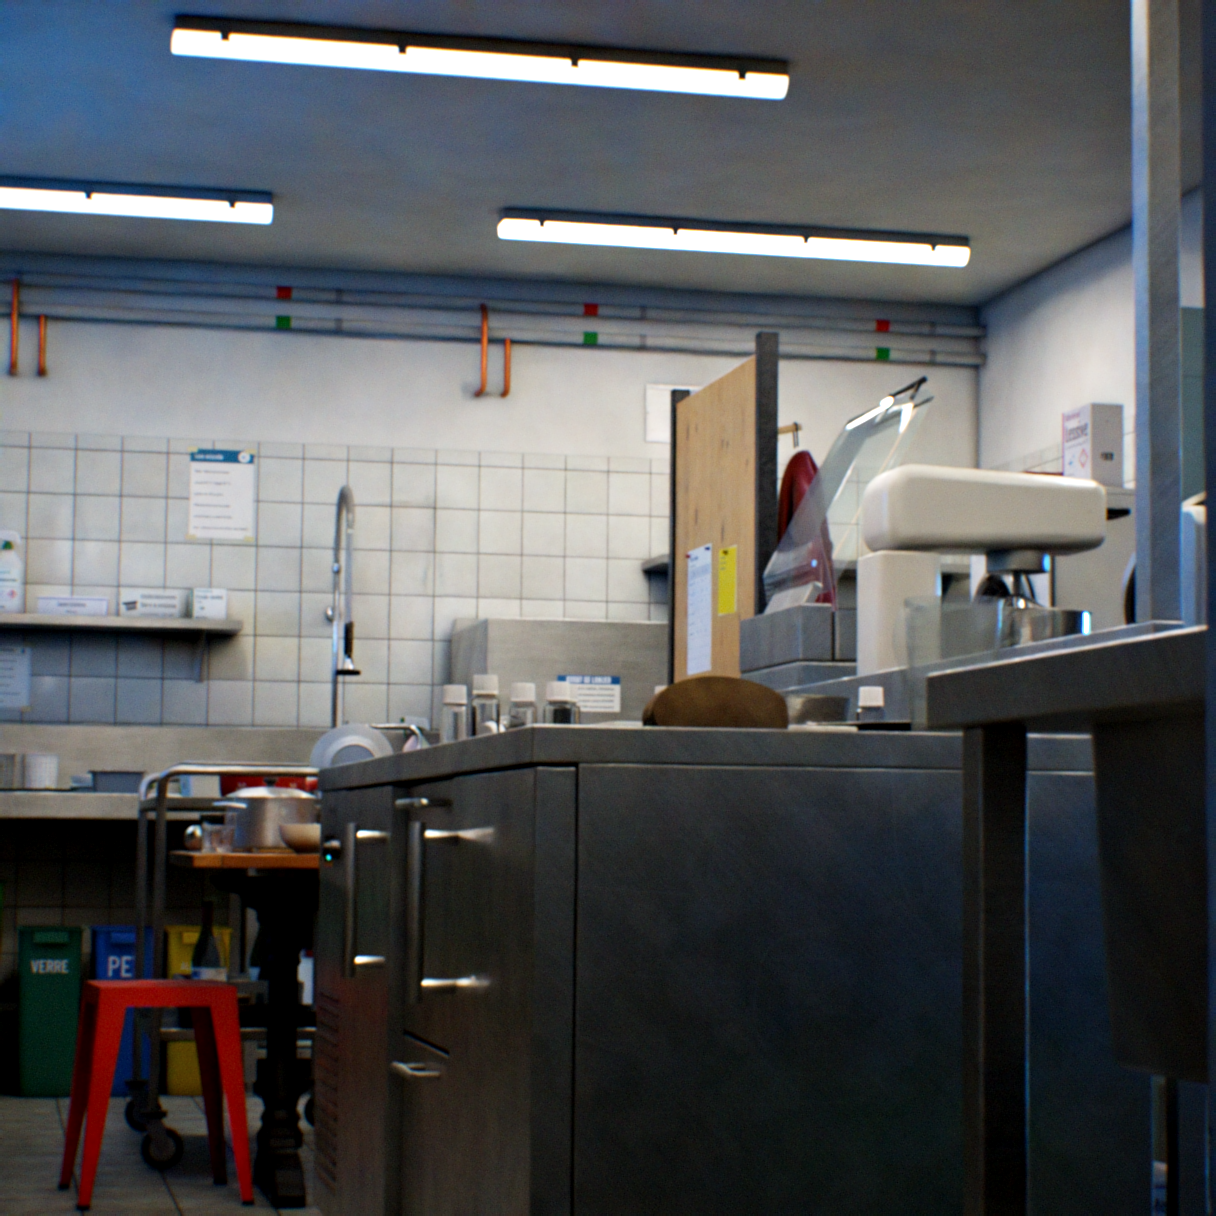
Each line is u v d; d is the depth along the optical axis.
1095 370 8.576
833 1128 2.870
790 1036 2.868
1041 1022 2.932
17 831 8.742
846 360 9.509
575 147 7.486
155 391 8.962
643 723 2.961
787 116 7.143
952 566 9.211
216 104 7.087
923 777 2.925
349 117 7.200
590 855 2.837
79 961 8.086
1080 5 6.175
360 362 9.123
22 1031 8.036
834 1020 2.880
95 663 8.840
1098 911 2.957
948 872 2.923
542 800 2.832
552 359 9.273
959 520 4.172
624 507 9.281
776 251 8.415
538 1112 2.804
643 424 9.325
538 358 9.262
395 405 9.138
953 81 6.800
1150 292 3.039
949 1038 2.907
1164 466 3.024
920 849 2.918
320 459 9.064
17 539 8.692
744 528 6.020
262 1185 6.061
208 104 7.088
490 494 9.181
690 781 2.867
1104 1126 2.938
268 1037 5.943
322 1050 4.562
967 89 6.870
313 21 6.359
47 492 8.852
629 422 9.315
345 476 9.076
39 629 8.796
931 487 4.166
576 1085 2.813
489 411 9.208
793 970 2.875
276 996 5.938
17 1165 6.382
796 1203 2.854
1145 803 1.748
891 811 2.914
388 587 9.076
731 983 2.859
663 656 8.466
